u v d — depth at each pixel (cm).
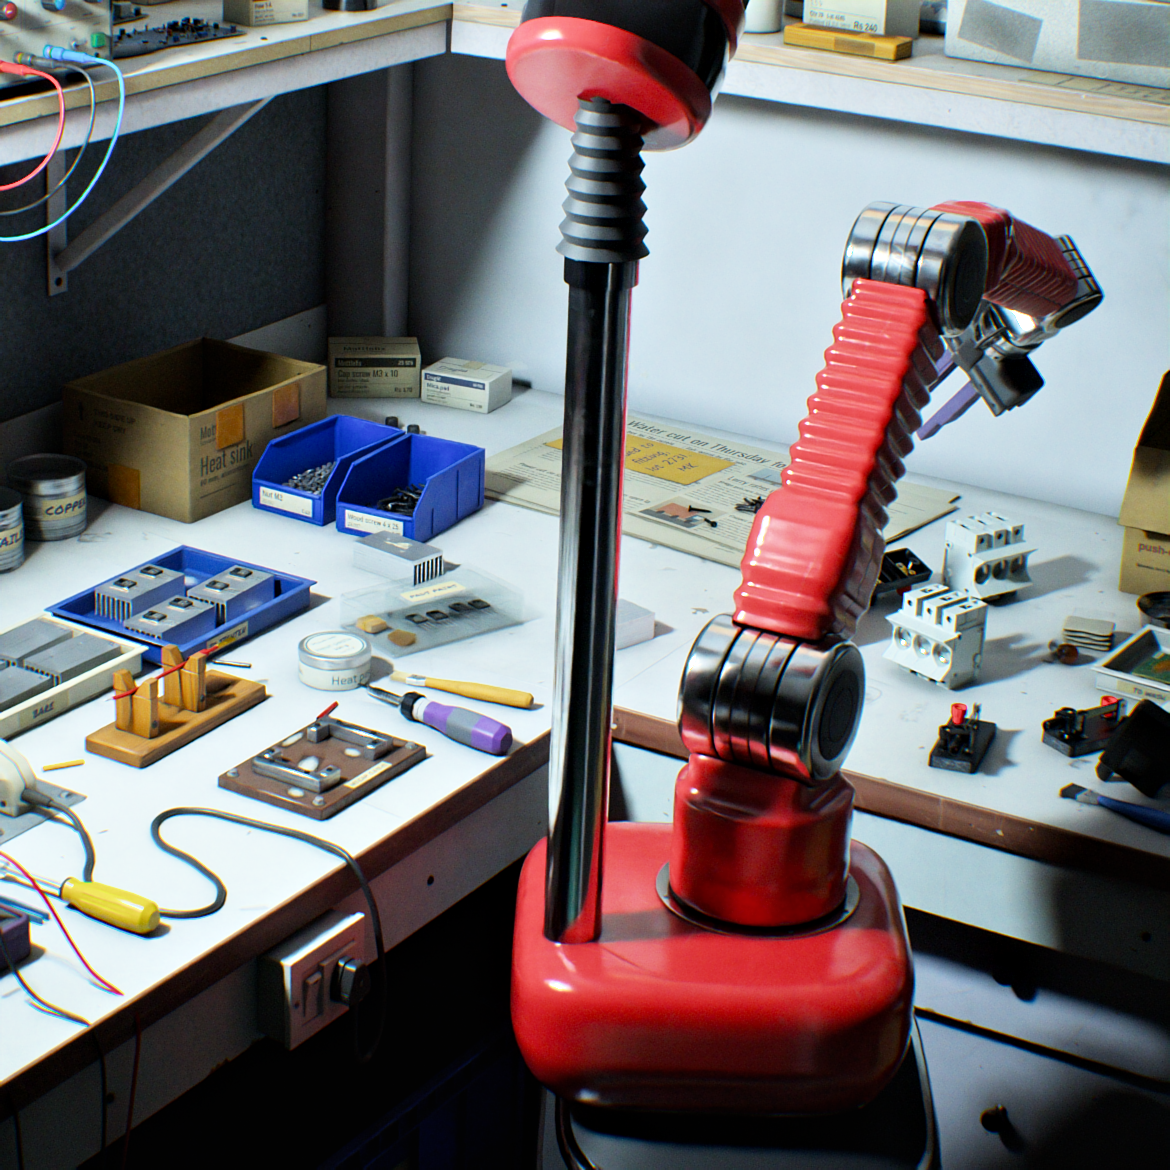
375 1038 234.4
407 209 367.1
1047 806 247.0
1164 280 311.8
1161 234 310.6
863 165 329.4
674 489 326.2
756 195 338.6
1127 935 242.6
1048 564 306.9
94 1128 209.7
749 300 343.0
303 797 242.0
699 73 194.0
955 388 330.3
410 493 316.7
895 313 226.4
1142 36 279.5
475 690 266.0
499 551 305.8
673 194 345.1
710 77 195.3
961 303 229.0
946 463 333.6
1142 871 238.8
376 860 236.8
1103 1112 263.5
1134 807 244.3
